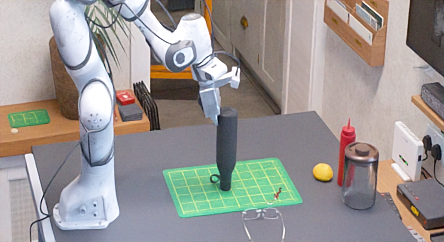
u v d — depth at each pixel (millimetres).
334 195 3563
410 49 4231
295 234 3345
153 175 3636
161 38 3206
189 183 3592
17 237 4490
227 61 6633
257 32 6138
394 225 3413
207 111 3415
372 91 4594
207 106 3409
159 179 3613
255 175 3655
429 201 3841
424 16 3884
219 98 3481
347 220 3429
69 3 3140
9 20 4447
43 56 4556
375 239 3337
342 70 4874
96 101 3165
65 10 3128
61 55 3194
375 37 4402
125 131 4459
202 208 3455
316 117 4067
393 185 4030
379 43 4417
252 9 6185
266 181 3622
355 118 4785
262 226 3379
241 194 3541
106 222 3345
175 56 3313
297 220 3418
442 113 3842
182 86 6292
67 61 3182
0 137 4308
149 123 4488
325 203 3516
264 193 3552
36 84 4588
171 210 3443
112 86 3329
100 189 3326
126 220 3381
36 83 4586
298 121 4031
